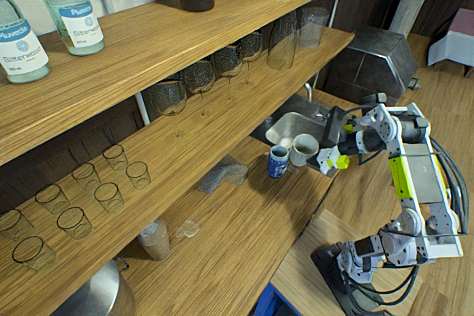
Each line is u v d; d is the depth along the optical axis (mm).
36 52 322
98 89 326
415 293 795
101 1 513
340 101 1427
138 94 664
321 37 1181
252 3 575
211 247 841
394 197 2053
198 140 692
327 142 606
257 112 782
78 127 594
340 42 1146
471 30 3234
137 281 766
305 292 792
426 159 492
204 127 730
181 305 724
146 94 709
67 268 458
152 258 798
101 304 554
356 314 745
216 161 664
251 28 522
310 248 889
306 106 1385
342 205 1994
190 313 710
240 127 732
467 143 2505
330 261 849
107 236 500
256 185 1018
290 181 1034
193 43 425
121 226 515
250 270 792
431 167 487
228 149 689
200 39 437
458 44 3190
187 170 619
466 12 3703
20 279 444
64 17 342
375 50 1771
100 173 609
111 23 480
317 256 869
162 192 574
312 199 976
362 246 637
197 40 434
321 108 1389
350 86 1965
